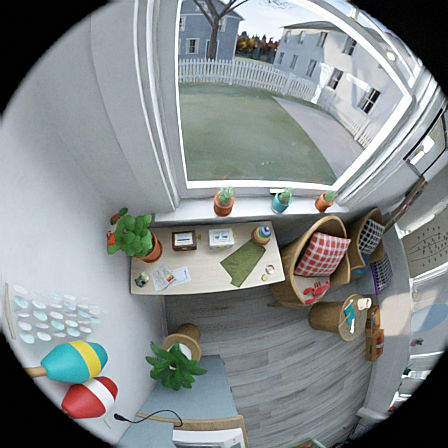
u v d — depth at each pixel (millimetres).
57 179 216
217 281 689
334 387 734
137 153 332
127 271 635
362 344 1006
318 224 737
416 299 627
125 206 565
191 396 399
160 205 579
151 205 567
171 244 737
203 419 224
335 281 935
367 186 607
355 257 949
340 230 848
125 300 552
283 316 1191
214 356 937
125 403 176
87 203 371
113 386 155
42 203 167
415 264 751
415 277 755
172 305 1128
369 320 1089
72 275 263
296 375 889
